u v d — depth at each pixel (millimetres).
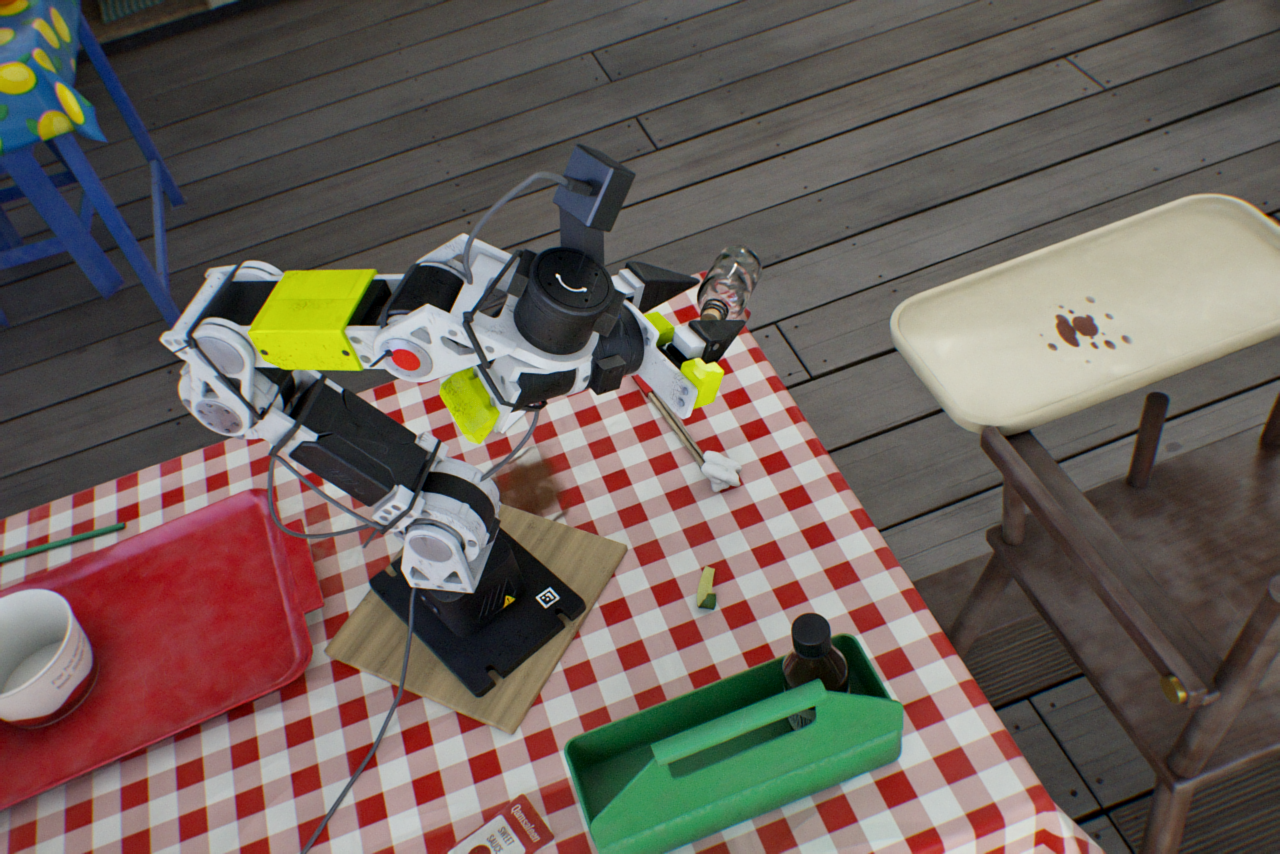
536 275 728
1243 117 2537
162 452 2421
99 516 1248
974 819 863
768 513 1091
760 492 1110
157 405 2528
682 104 2969
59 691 1044
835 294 2381
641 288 871
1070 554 990
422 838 930
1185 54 2732
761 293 2424
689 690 979
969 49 2908
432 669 1028
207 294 847
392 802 956
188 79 3556
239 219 2972
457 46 3396
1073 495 1047
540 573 1067
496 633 1031
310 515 1194
